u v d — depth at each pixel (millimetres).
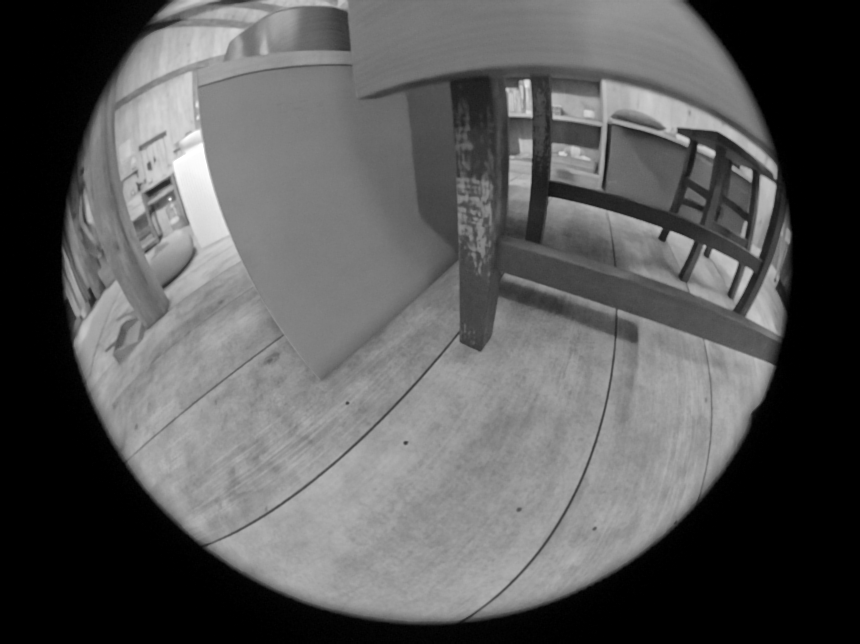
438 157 408
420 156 368
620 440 162
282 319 244
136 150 900
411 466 203
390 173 328
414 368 336
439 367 334
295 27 143
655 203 853
